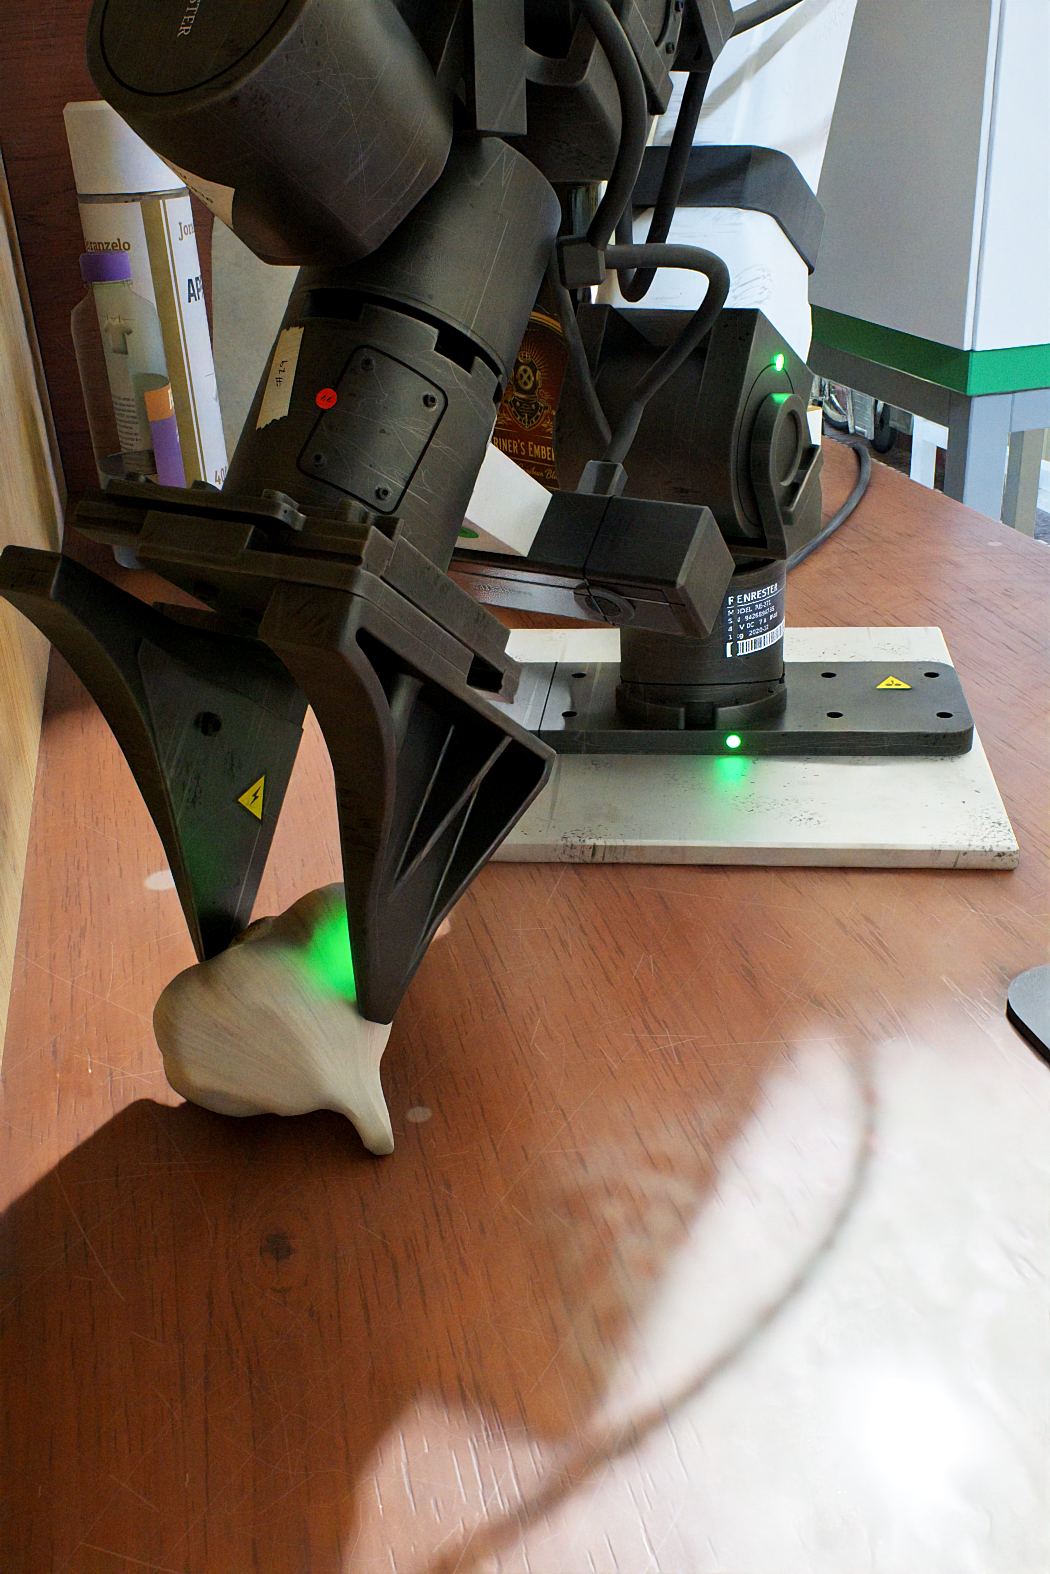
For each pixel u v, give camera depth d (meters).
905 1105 0.380
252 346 1.040
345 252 0.323
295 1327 0.323
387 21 0.300
